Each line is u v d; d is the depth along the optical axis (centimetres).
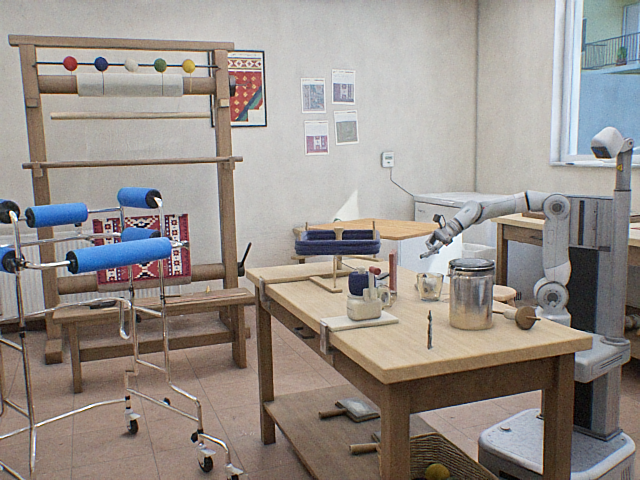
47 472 260.2
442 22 550.2
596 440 223.3
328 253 238.6
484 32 553.7
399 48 539.6
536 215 402.0
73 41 397.4
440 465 202.0
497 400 320.1
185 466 261.9
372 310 182.7
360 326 180.4
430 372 152.1
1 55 437.3
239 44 492.4
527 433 229.8
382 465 160.0
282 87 509.0
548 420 175.6
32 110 393.5
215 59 427.7
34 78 391.4
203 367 379.2
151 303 352.2
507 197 211.0
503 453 216.5
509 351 159.5
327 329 180.0
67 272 459.0
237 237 513.5
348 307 184.8
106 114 405.3
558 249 207.1
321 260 397.3
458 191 579.8
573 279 225.0
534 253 474.6
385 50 535.4
